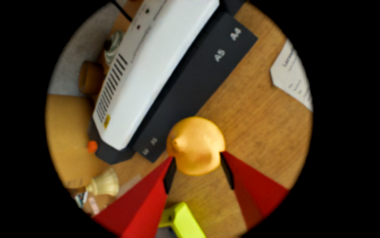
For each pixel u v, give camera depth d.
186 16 0.108
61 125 0.246
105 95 0.175
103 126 0.180
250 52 0.129
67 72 0.340
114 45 0.272
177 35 0.116
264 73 0.122
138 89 0.144
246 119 0.133
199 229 0.148
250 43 0.122
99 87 0.338
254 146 0.127
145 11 0.125
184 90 0.156
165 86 0.165
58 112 0.263
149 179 0.061
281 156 0.112
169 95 0.163
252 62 0.128
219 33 0.126
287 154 0.108
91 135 0.207
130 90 0.145
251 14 0.124
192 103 0.160
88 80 0.304
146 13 0.123
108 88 0.170
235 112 0.140
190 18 0.109
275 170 0.114
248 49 0.125
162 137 0.188
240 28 0.119
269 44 0.117
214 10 0.113
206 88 0.150
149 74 0.136
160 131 0.185
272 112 0.118
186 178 0.177
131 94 0.147
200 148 0.096
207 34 0.129
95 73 0.315
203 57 0.138
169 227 0.142
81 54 0.336
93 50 0.353
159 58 0.127
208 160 0.097
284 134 0.111
